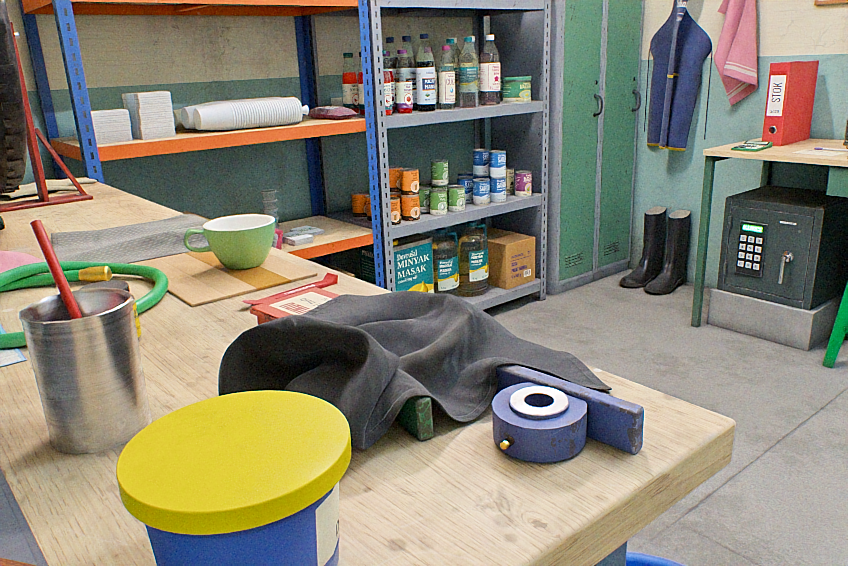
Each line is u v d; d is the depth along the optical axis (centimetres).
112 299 53.4
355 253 314.2
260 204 279.0
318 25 278.3
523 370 52.3
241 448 35.0
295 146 283.4
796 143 279.3
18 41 214.9
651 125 345.0
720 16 310.5
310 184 291.2
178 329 73.2
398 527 40.6
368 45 242.9
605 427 47.7
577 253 345.2
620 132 346.5
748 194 284.4
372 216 260.0
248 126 226.0
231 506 30.4
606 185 348.6
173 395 58.3
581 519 40.6
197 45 249.7
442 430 51.0
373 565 37.6
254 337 53.4
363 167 306.9
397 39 303.7
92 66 229.5
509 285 323.3
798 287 266.9
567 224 335.4
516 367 52.9
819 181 293.8
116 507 43.6
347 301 71.5
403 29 304.6
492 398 52.6
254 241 89.9
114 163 240.4
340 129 243.3
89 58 228.4
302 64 277.0
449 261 298.2
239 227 97.0
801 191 285.9
